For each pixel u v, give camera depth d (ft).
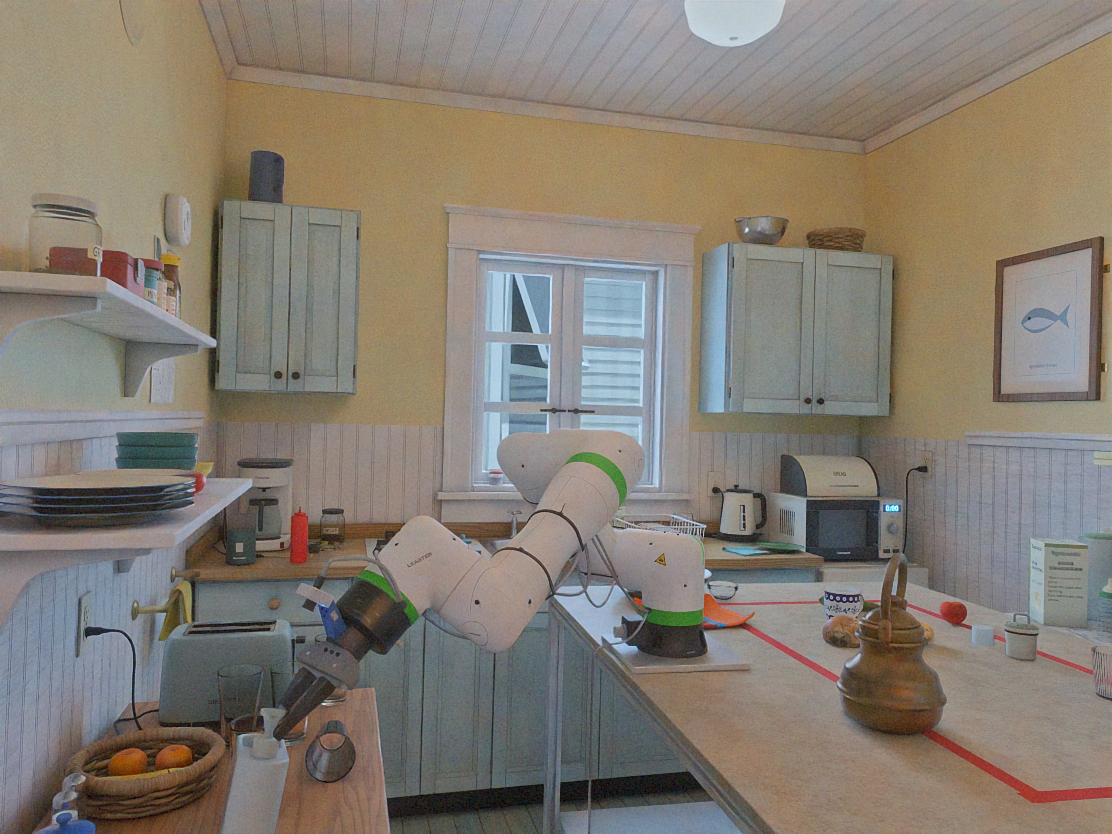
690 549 5.803
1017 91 10.239
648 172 12.254
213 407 10.368
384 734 9.378
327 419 11.114
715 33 7.113
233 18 9.507
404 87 11.234
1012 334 10.134
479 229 11.555
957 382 11.060
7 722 4.198
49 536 3.498
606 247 12.016
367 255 11.247
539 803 10.047
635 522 12.138
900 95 11.216
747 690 5.225
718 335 11.836
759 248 11.616
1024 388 9.936
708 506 12.486
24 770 4.453
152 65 6.827
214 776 4.886
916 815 3.626
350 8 9.183
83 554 3.705
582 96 11.473
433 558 3.827
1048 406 9.645
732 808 3.957
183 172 8.163
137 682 6.869
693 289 12.430
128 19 5.999
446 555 3.846
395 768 9.408
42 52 4.425
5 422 3.912
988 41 9.631
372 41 9.969
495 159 11.686
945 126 11.435
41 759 4.701
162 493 3.820
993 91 10.615
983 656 6.177
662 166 12.309
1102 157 9.073
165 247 7.358
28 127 4.250
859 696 4.578
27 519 3.956
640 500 12.154
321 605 3.608
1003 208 10.386
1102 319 9.005
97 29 5.358
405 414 11.369
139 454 5.234
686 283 12.340
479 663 9.626
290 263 10.523
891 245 12.471
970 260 10.898
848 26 9.320
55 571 4.811
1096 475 9.023
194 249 8.829
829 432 12.996
